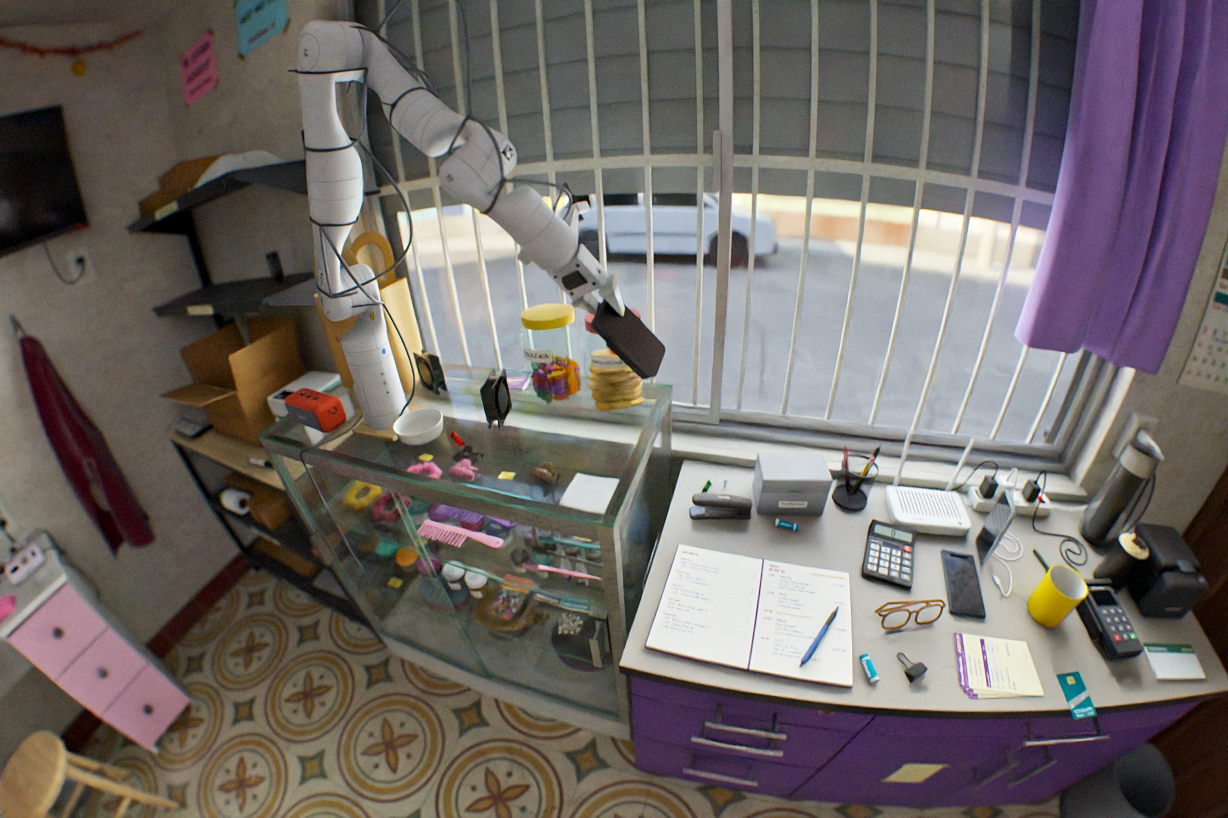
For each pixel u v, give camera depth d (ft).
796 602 2.228
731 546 2.667
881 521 2.615
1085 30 1.200
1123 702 1.224
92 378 3.154
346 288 2.270
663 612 2.255
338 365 3.312
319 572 5.057
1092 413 2.432
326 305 2.272
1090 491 2.542
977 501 2.622
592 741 3.654
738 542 2.691
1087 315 1.962
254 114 3.109
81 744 2.390
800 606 2.202
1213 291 1.501
